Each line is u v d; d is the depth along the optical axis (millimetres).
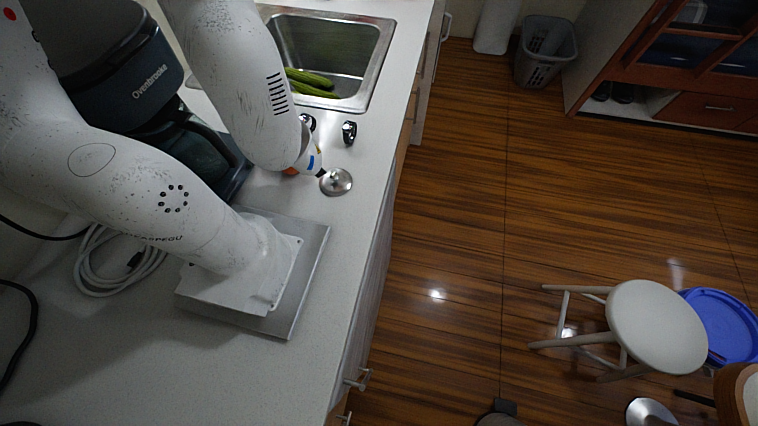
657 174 1629
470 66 2090
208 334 417
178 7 217
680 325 843
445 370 1184
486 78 2027
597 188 1590
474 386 1157
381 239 678
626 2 1439
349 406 1130
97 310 435
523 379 1166
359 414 1117
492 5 2002
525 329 1254
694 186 1589
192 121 394
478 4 2029
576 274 1366
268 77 246
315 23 812
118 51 289
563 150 1717
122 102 311
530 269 1379
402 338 1243
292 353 404
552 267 1383
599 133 1777
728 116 1602
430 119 1848
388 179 563
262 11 812
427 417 1110
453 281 1356
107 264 469
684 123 1699
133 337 417
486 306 1302
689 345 817
